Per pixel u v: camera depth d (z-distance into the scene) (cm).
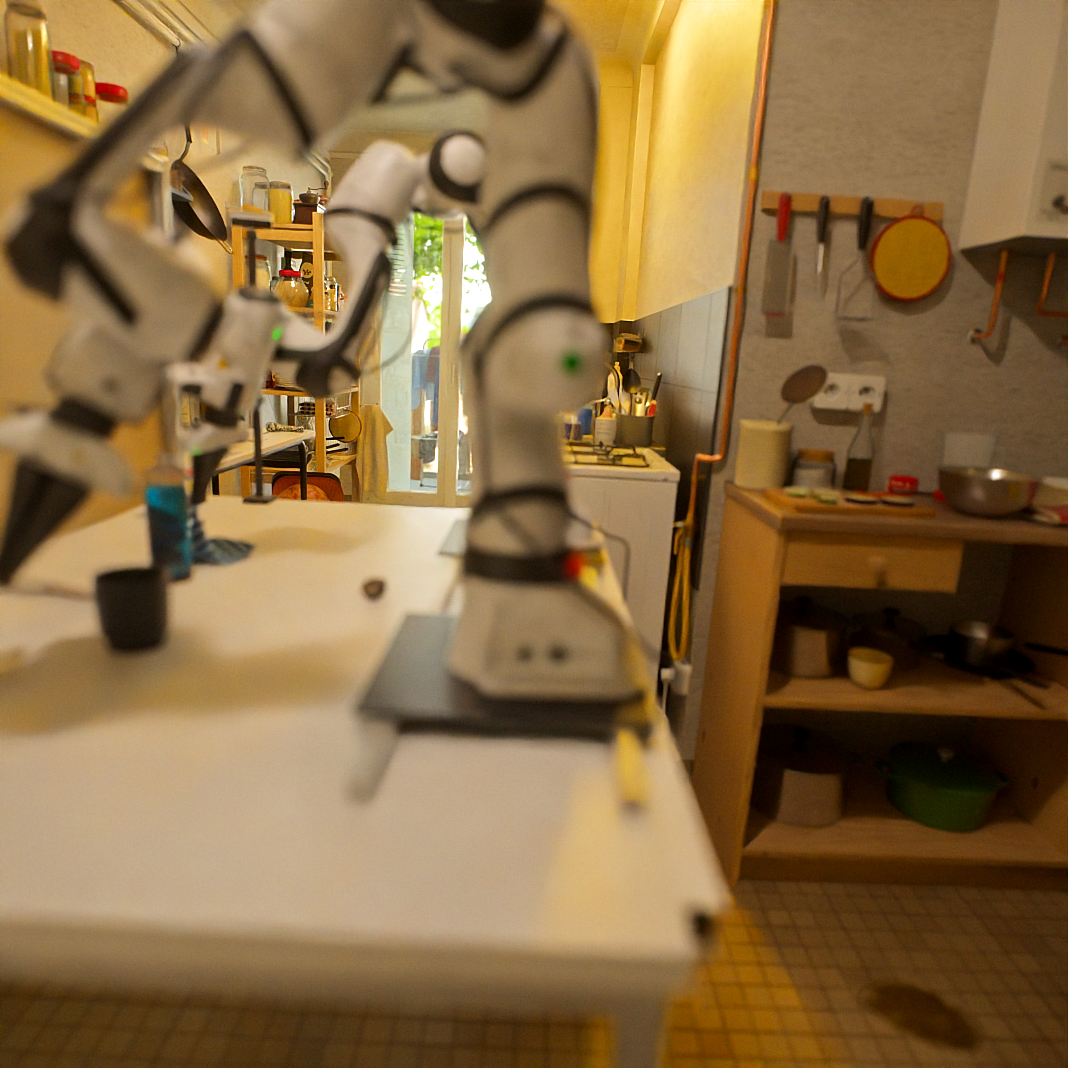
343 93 65.7
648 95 328.8
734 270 176.8
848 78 166.7
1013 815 182.9
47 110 122.4
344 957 48.2
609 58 346.8
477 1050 124.4
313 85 63.8
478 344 75.0
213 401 113.1
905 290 174.7
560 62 67.6
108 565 121.7
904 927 157.6
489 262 71.7
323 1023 127.8
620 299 361.5
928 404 184.3
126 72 253.4
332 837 57.3
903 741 206.6
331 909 49.9
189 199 274.2
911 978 144.1
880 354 181.4
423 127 474.4
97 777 63.2
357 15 63.3
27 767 64.0
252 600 109.1
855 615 185.2
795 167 171.3
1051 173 148.5
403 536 151.6
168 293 65.8
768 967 145.3
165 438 174.9
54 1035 122.0
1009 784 179.3
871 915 160.8
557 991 49.9
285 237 343.9
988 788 173.3
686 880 55.2
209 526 151.0
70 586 105.7
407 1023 128.8
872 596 196.4
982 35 164.5
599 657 79.2
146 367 74.0
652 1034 50.7
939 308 178.8
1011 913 163.2
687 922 53.7
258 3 310.1
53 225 59.4
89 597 104.0
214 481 327.4
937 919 160.4
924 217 170.8
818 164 171.1
